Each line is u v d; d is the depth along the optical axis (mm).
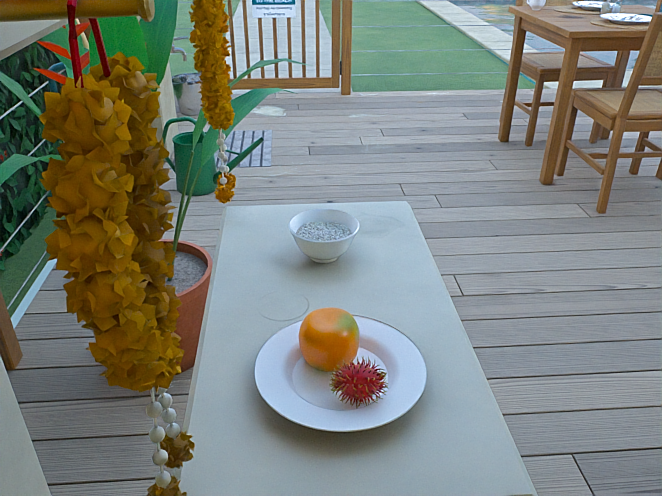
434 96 4368
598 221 2632
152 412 417
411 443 552
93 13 296
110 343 336
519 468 527
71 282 319
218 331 696
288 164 3208
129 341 339
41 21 372
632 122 2524
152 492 446
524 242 2465
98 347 341
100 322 324
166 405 454
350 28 4154
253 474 521
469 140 3544
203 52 791
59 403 1661
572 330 1953
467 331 1947
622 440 1550
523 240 2480
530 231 2549
